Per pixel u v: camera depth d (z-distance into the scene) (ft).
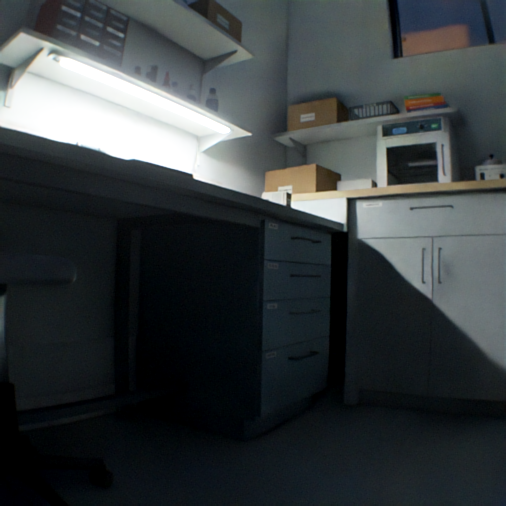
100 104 4.935
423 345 5.159
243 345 4.356
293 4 8.952
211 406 4.524
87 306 4.559
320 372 5.346
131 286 5.116
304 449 4.092
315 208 6.038
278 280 4.527
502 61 6.490
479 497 2.760
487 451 3.686
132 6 4.945
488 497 2.728
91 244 4.635
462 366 4.865
